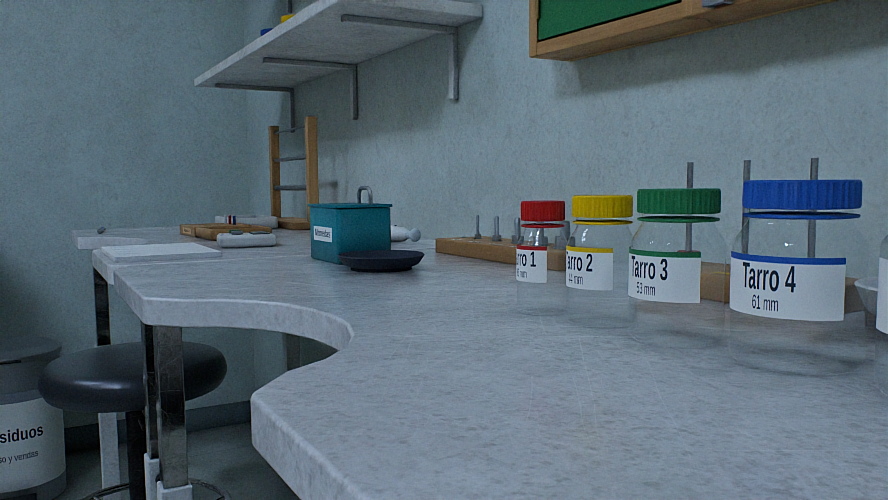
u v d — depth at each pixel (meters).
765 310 0.400
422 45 1.434
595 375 0.402
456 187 1.350
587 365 0.424
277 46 1.480
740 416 0.329
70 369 1.362
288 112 2.167
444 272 0.877
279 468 0.331
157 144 2.431
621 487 0.253
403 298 0.680
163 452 0.949
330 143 1.886
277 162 2.008
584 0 0.909
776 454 0.282
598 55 1.003
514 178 1.189
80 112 2.310
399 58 1.523
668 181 0.906
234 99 2.545
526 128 1.154
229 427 2.593
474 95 1.280
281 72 1.821
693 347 0.467
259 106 2.424
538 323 0.552
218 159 2.534
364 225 0.981
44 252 2.289
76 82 2.298
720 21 0.792
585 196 0.530
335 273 0.877
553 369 0.415
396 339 0.500
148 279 0.836
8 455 1.910
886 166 0.675
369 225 0.985
